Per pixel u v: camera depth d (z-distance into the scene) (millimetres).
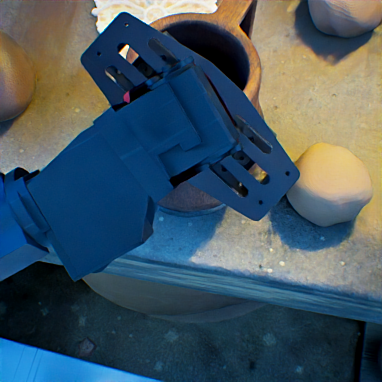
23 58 1006
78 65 1056
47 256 1022
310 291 981
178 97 556
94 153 562
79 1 1086
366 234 993
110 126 558
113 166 562
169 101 554
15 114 1000
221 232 988
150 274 1016
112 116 557
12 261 584
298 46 1074
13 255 578
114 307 1773
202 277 998
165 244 981
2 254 575
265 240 986
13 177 576
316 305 1010
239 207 680
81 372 1057
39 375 1055
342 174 959
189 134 555
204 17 879
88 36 1070
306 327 1771
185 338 1756
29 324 1756
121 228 567
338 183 956
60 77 1050
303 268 976
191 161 560
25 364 1059
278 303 1024
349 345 1761
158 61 672
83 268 572
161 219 991
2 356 1061
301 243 987
